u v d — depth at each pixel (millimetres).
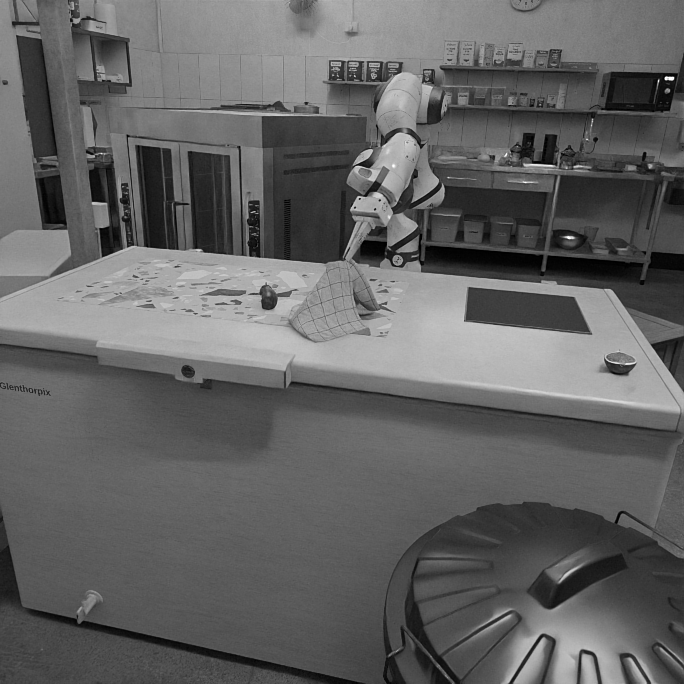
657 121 5165
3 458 1443
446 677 719
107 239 4507
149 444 1330
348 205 3143
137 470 1364
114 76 4820
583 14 5010
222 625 1486
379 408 1172
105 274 1663
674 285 5069
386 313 1437
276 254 2785
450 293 1612
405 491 1228
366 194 1423
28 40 1658
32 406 1364
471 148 5546
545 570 798
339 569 1340
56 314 1352
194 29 5730
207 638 1514
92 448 1370
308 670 1477
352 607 1372
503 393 1085
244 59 5722
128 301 1452
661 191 4758
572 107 5267
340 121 2913
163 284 1592
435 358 1195
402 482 1221
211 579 1437
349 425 1200
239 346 1216
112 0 5054
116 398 1304
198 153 3434
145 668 1512
